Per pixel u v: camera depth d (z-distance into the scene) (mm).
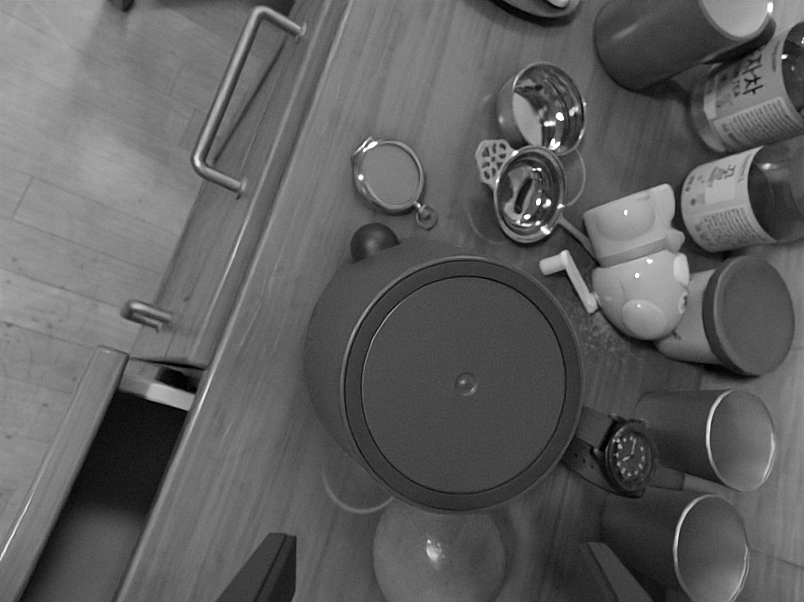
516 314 291
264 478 354
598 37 495
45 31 1050
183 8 1151
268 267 366
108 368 335
